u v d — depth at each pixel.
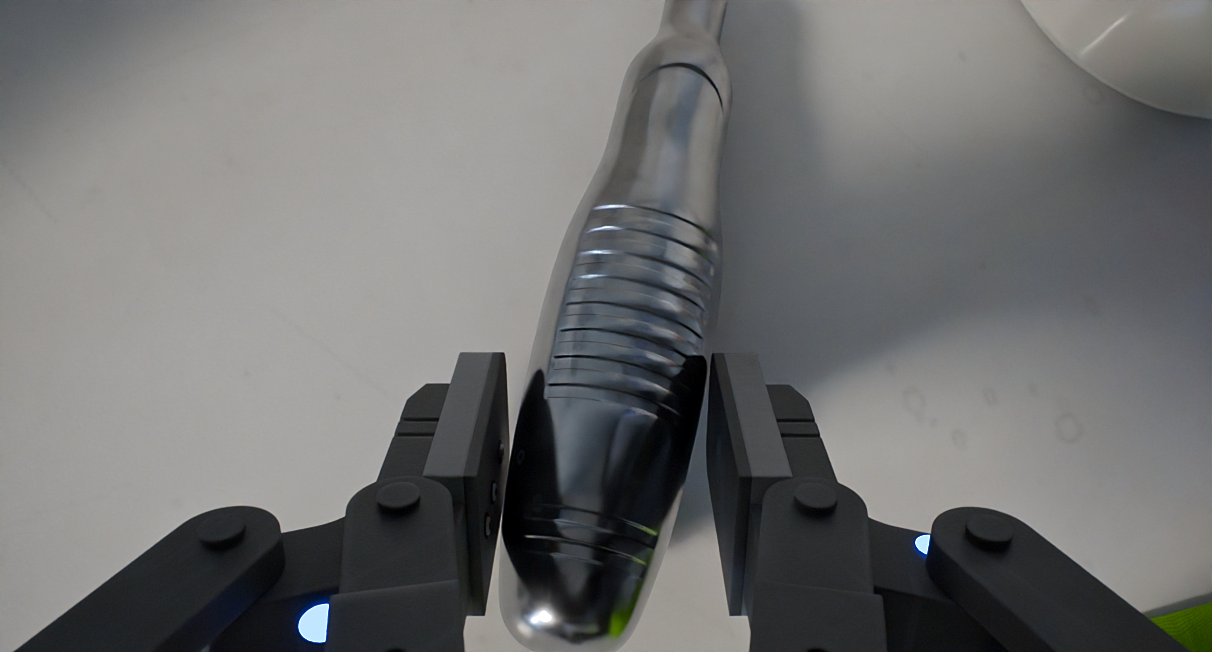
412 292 0.175
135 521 0.157
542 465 0.142
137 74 0.179
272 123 0.181
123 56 0.180
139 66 0.180
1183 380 0.194
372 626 0.089
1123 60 0.200
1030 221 0.200
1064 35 0.205
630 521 0.139
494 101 0.189
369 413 0.168
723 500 0.139
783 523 0.112
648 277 0.152
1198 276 0.202
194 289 0.170
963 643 0.109
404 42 0.189
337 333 0.171
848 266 0.190
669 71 0.174
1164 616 0.178
